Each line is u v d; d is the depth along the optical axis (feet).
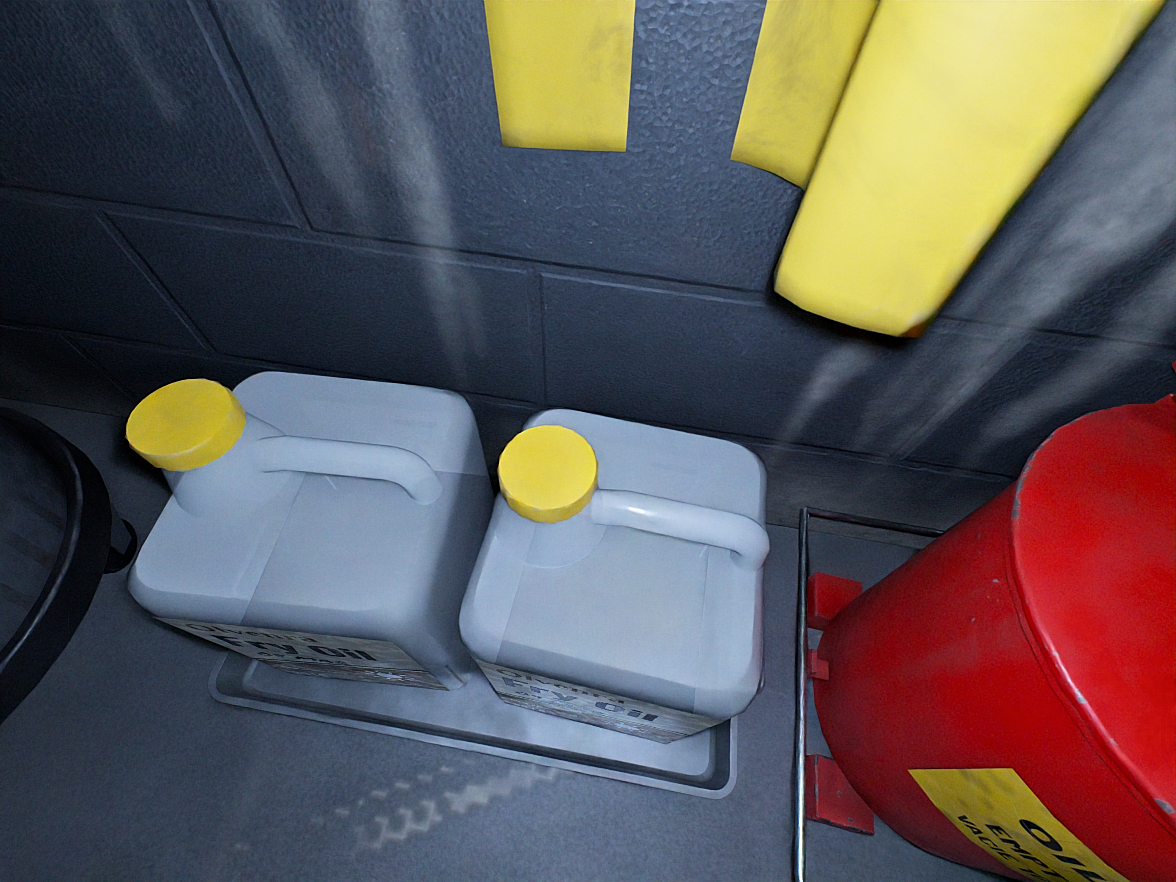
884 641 1.563
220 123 1.313
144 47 1.194
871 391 1.706
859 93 0.669
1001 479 1.975
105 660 2.155
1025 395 1.613
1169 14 0.880
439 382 2.055
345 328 1.880
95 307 2.024
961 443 1.844
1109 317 1.351
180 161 1.423
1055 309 1.356
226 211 1.536
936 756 1.363
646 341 1.687
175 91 1.265
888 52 0.624
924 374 1.609
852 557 2.493
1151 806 0.872
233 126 1.314
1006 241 1.232
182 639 2.206
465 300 1.670
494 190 1.338
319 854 1.847
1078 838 1.074
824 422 1.872
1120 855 1.010
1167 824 0.863
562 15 1.004
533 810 1.932
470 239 1.474
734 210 1.276
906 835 1.749
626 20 1.001
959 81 0.600
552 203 1.341
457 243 1.492
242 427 1.334
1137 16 0.521
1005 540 1.124
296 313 1.857
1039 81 0.574
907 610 1.483
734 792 1.981
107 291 1.932
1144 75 0.948
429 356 1.932
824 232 0.797
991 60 0.575
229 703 1.941
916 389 1.666
